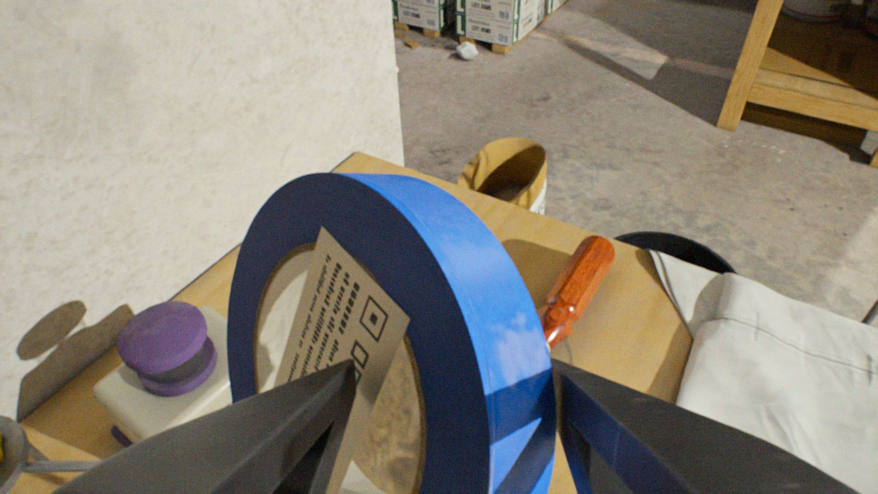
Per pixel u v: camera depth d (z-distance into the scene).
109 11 0.411
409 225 0.129
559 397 0.131
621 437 0.095
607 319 0.515
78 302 0.469
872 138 2.139
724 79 2.502
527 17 2.741
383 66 0.720
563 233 0.600
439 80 2.560
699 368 0.460
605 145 2.147
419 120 2.313
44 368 0.462
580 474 0.118
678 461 0.080
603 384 0.117
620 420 0.097
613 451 0.098
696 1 3.171
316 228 0.155
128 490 0.072
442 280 0.122
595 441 0.107
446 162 2.093
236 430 0.093
